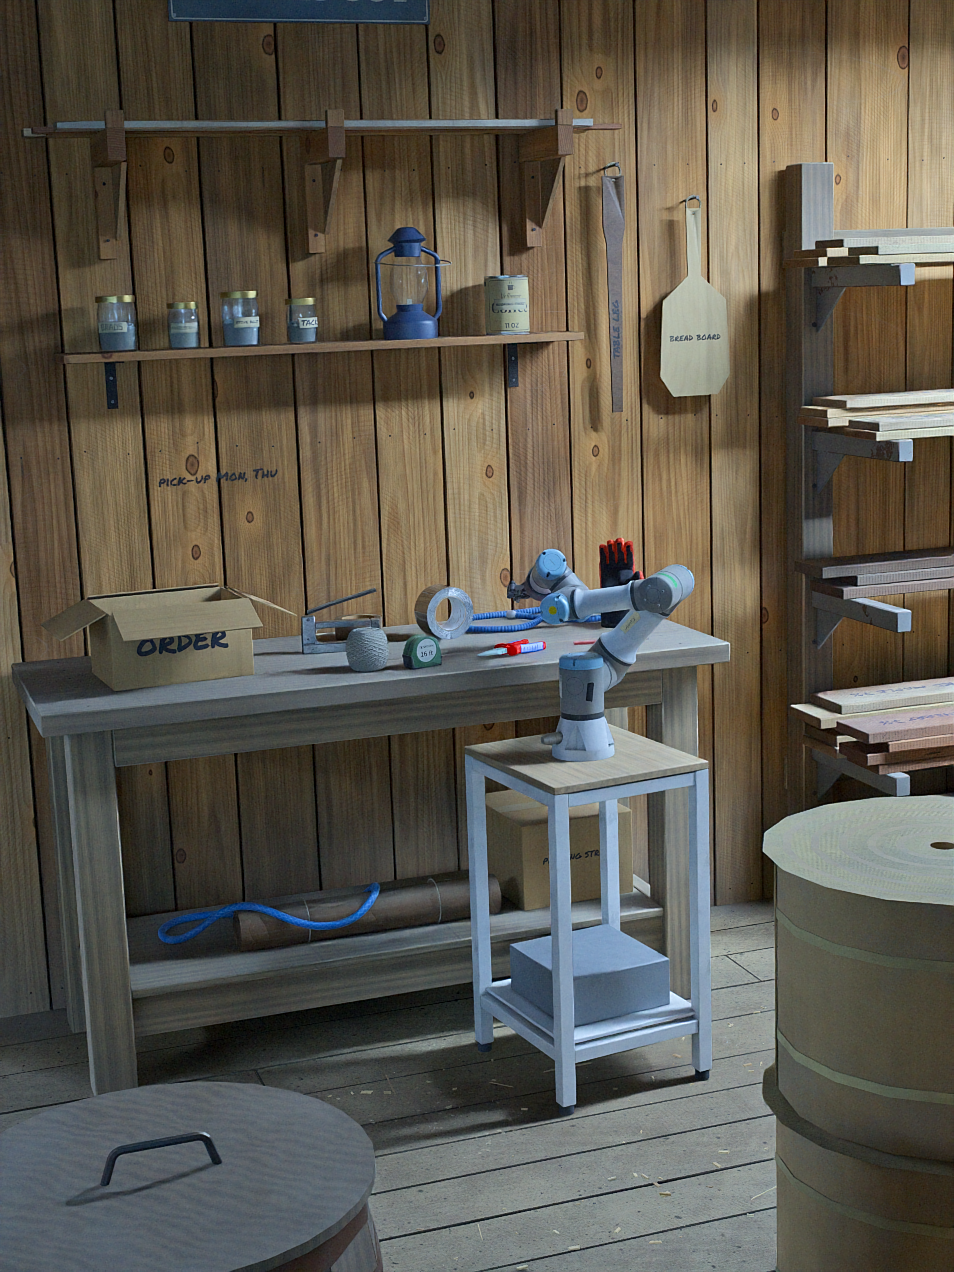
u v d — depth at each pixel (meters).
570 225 4.431
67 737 3.692
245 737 3.800
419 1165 3.503
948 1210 2.617
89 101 4.017
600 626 4.326
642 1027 4.113
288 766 4.419
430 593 4.217
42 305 4.055
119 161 3.867
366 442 4.351
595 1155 3.519
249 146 4.147
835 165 4.637
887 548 4.872
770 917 4.787
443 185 4.310
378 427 4.355
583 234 4.445
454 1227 3.271
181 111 4.085
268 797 4.415
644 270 4.513
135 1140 2.020
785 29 4.532
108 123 3.798
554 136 4.141
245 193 4.161
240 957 3.986
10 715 4.179
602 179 4.382
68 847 4.112
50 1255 1.784
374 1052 4.029
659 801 4.174
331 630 4.399
